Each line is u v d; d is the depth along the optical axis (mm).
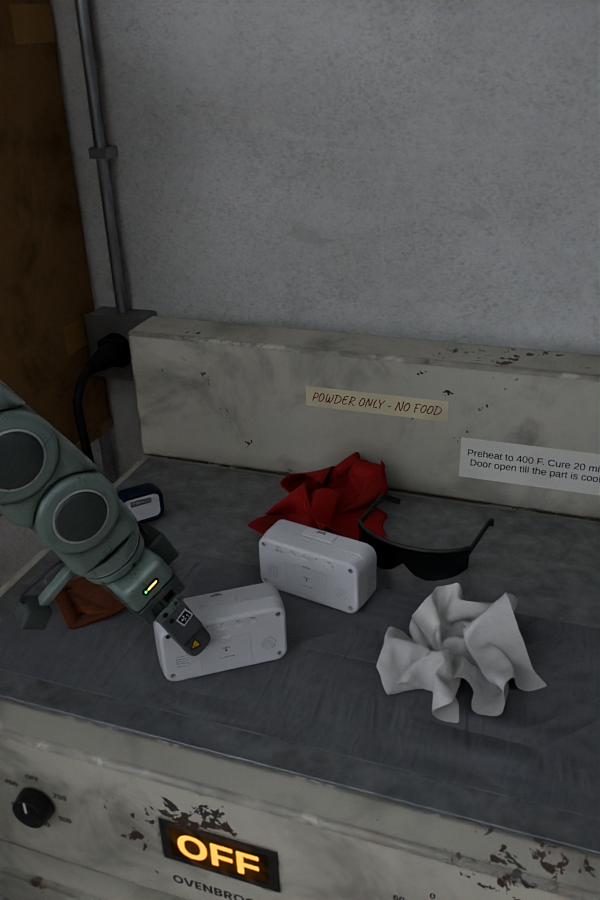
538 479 1114
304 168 1184
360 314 1255
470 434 1119
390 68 1087
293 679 861
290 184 1201
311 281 1258
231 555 1063
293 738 790
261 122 1175
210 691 849
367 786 740
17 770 834
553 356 1089
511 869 669
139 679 868
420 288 1206
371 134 1133
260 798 737
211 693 846
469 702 824
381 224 1183
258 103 1165
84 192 1319
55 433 671
